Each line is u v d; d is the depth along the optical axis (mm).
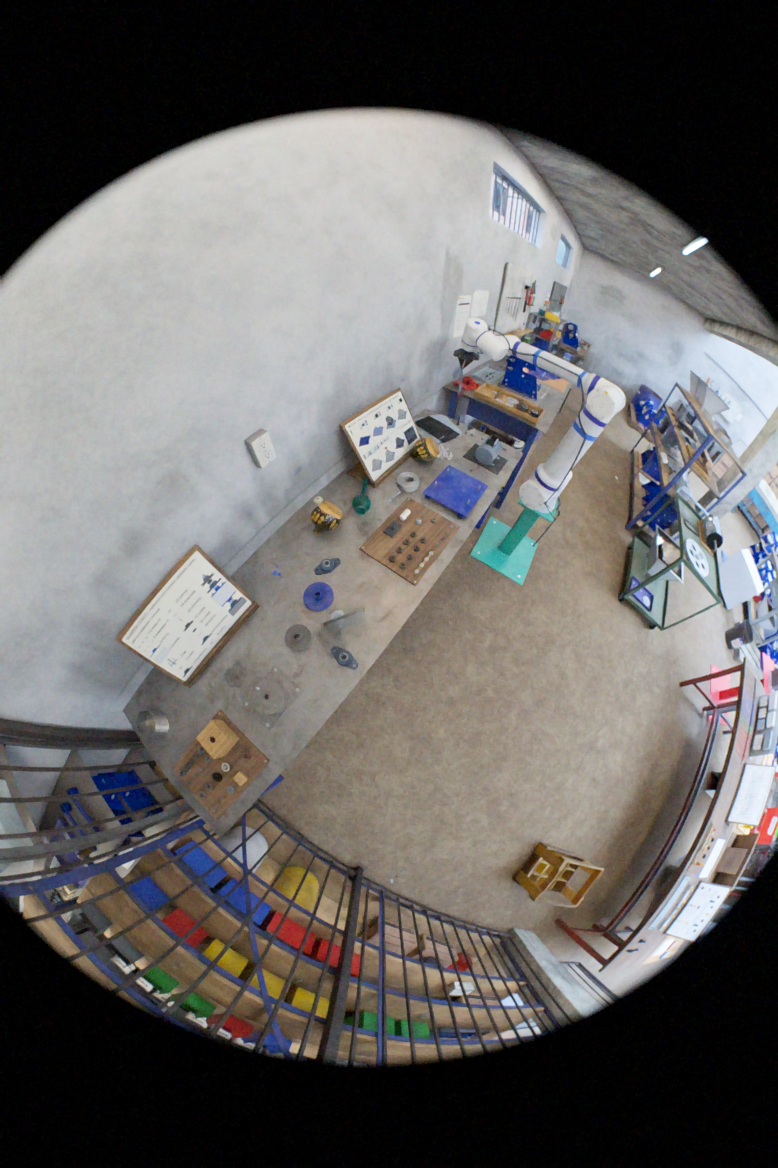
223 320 440
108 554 576
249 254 321
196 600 872
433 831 1256
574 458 934
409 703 1603
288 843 1130
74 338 186
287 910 571
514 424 1542
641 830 971
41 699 462
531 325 2093
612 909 626
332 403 976
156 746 810
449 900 1007
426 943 708
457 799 1337
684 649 1564
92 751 737
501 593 1877
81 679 620
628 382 3330
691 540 1136
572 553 2001
